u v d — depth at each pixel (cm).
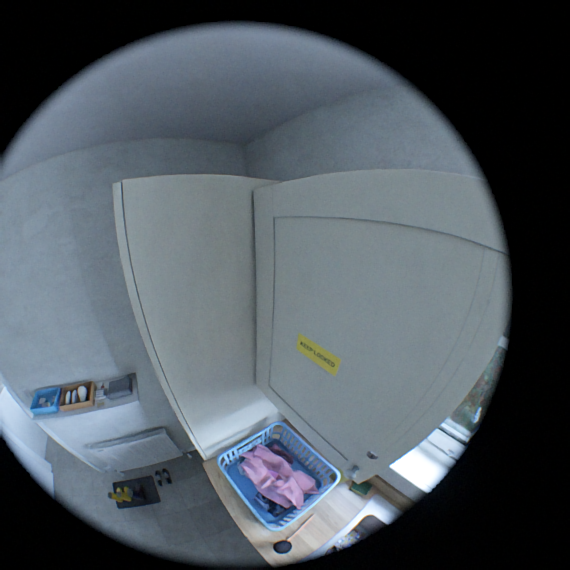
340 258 24.1
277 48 13.7
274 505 41.7
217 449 68.3
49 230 46.8
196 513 74.3
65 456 87.2
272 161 65.8
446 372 11.1
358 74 15.3
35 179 34.2
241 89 31.4
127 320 77.9
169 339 39.8
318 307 30.2
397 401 17.5
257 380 58.6
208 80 26.2
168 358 41.1
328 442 31.8
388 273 17.9
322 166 47.3
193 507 79.6
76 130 28.8
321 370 32.0
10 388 41.1
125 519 51.9
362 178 16.8
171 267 35.2
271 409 76.3
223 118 49.0
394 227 15.7
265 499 44.8
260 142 67.3
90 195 52.5
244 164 80.9
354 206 19.3
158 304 36.1
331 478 50.6
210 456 68.3
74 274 58.9
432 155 17.3
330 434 31.1
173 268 35.4
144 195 27.9
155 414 102.7
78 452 75.3
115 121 34.6
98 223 58.6
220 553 38.1
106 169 51.9
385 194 15.0
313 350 33.2
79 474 76.2
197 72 22.2
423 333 14.4
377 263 19.1
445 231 9.9
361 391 23.8
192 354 44.2
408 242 14.6
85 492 60.6
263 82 27.7
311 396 35.8
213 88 30.2
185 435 124.8
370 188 16.4
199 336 43.6
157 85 24.1
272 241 36.5
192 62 18.0
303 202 26.7
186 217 33.3
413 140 19.5
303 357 36.3
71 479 65.8
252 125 55.4
